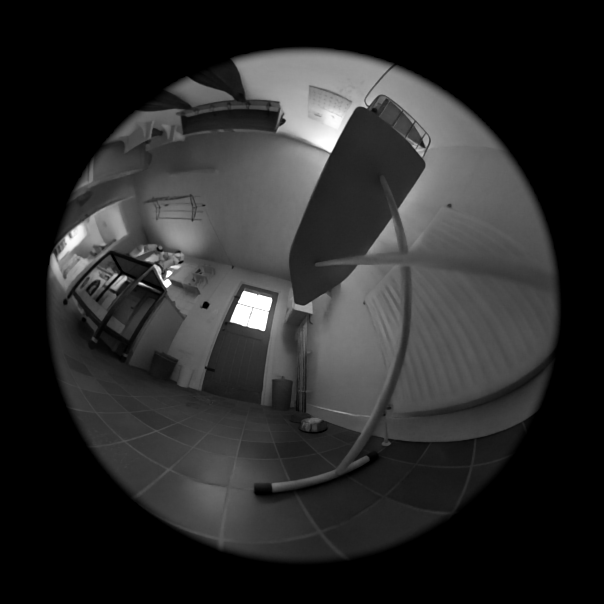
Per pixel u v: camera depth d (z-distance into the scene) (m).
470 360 0.099
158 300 0.683
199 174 0.736
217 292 1.780
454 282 0.178
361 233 0.441
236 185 1.071
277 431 0.426
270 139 0.584
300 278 0.670
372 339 0.561
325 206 0.364
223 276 2.040
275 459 0.185
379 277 0.605
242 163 0.812
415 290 0.326
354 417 0.434
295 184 1.170
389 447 0.170
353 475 0.099
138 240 0.931
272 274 2.555
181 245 1.668
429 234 0.254
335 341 0.904
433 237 0.240
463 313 0.145
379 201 0.310
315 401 0.869
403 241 0.175
